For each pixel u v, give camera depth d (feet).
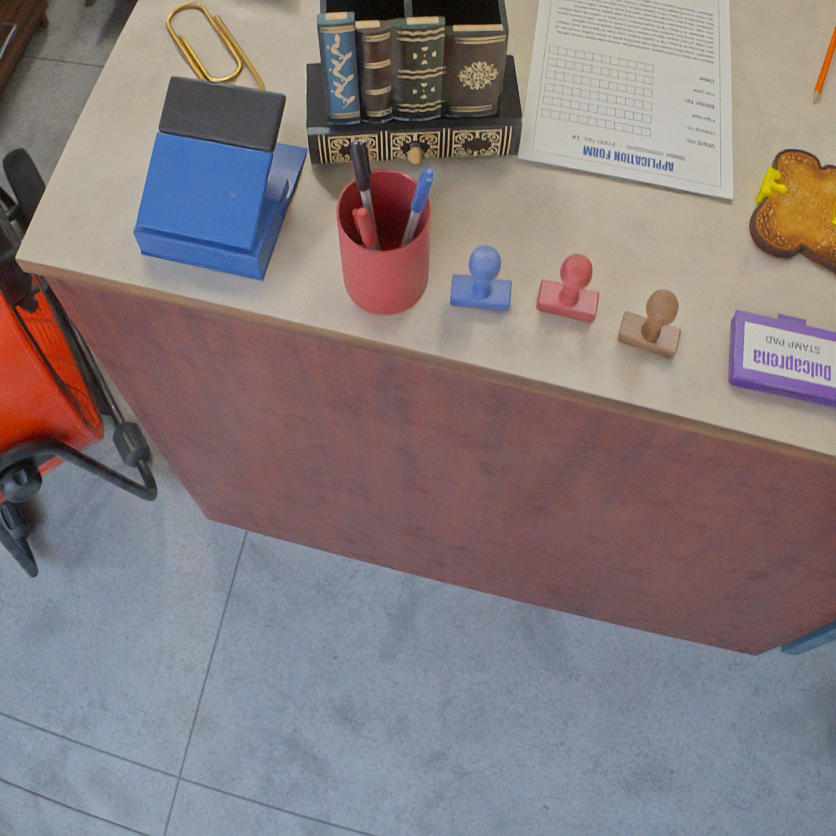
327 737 5.010
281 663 5.147
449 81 2.570
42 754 4.931
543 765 4.967
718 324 2.668
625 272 2.722
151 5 3.083
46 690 5.059
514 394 2.802
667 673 5.141
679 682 5.123
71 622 5.199
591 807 4.886
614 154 2.855
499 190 2.813
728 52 3.031
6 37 6.133
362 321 2.657
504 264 2.725
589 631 5.225
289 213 2.778
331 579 5.316
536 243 2.751
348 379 3.018
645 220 2.785
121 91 2.946
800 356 2.574
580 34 3.039
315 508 4.558
